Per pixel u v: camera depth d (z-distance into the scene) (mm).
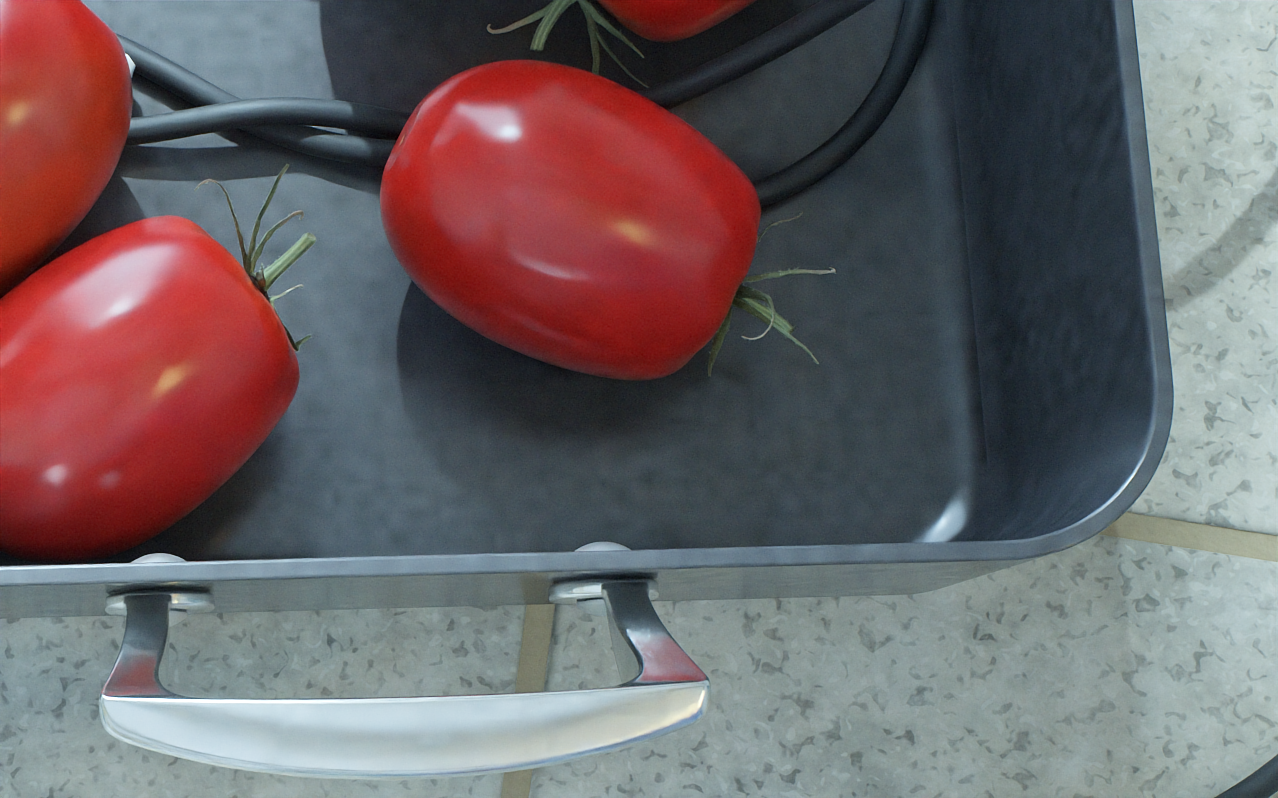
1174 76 651
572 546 624
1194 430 634
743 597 611
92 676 622
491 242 588
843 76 646
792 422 630
